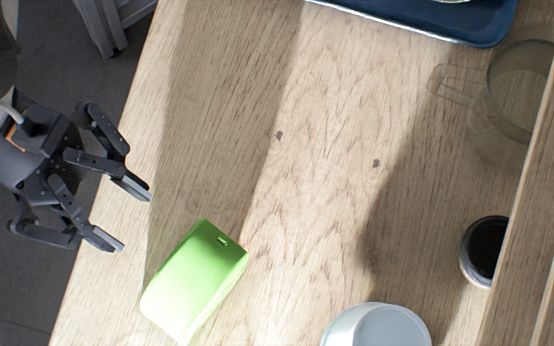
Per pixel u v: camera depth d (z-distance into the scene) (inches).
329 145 63.82
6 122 55.15
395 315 59.61
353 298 62.80
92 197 93.24
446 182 63.59
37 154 55.73
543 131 46.66
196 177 63.58
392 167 63.68
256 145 63.81
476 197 63.49
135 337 62.51
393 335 59.39
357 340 59.09
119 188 63.49
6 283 92.37
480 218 59.56
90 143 93.77
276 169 63.65
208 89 64.18
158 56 64.40
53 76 94.42
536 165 46.49
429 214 63.37
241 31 64.58
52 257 92.64
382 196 63.48
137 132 63.87
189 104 64.07
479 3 64.70
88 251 63.07
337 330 60.66
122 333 62.54
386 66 64.37
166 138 63.84
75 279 62.88
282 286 62.87
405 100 64.14
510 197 63.50
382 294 62.83
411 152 63.79
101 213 63.32
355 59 64.41
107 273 62.93
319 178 63.59
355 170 63.65
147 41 64.52
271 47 64.48
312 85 64.22
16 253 92.66
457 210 63.40
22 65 94.51
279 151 63.77
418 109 64.08
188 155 63.73
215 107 64.06
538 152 46.55
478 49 64.50
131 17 89.60
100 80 94.40
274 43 64.51
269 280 62.91
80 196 93.24
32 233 56.89
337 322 61.29
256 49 64.46
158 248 63.10
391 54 64.45
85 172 58.01
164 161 63.68
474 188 63.55
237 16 64.69
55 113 53.24
